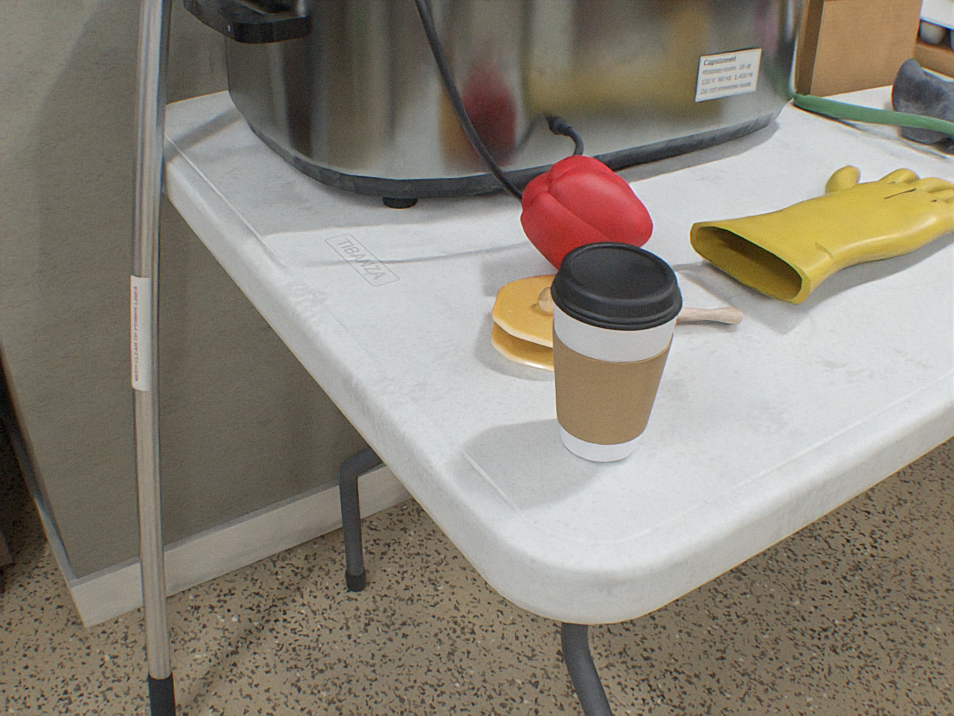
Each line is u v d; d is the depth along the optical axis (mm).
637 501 512
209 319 1226
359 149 729
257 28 685
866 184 782
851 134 963
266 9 729
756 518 513
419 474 552
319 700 1264
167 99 1045
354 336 633
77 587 1293
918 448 596
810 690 1280
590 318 474
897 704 1253
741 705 1264
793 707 1258
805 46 1020
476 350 622
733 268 689
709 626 1380
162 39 798
